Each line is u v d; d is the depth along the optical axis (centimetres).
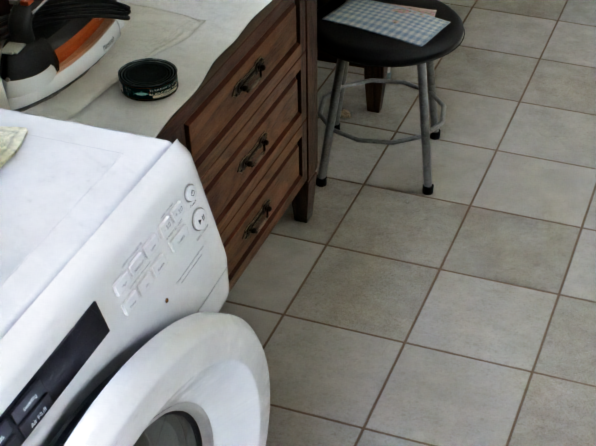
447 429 205.7
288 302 233.1
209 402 132.4
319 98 295.4
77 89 167.1
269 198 220.9
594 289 235.8
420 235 250.2
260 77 193.7
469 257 244.2
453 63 309.4
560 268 241.2
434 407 210.0
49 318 100.4
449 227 252.4
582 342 223.4
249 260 219.4
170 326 114.7
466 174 268.4
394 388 213.9
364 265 242.3
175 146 121.1
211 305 130.1
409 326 227.3
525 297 233.9
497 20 328.9
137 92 163.5
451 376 216.3
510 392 212.9
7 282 103.9
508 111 290.1
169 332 113.0
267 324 228.0
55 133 123.4
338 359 220.0
